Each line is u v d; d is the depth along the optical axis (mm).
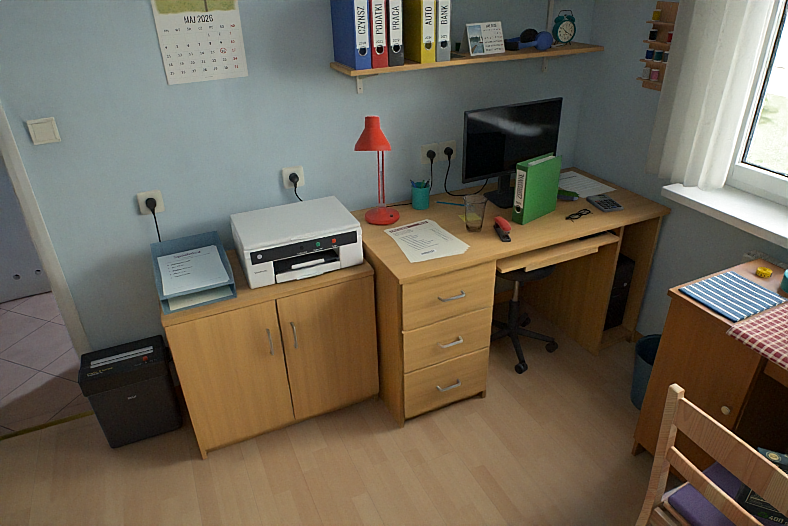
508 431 2197
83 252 1980
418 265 1915
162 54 1803
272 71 1982
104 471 2061
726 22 1744
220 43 1864
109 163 1885
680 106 2060
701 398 1686
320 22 1977
